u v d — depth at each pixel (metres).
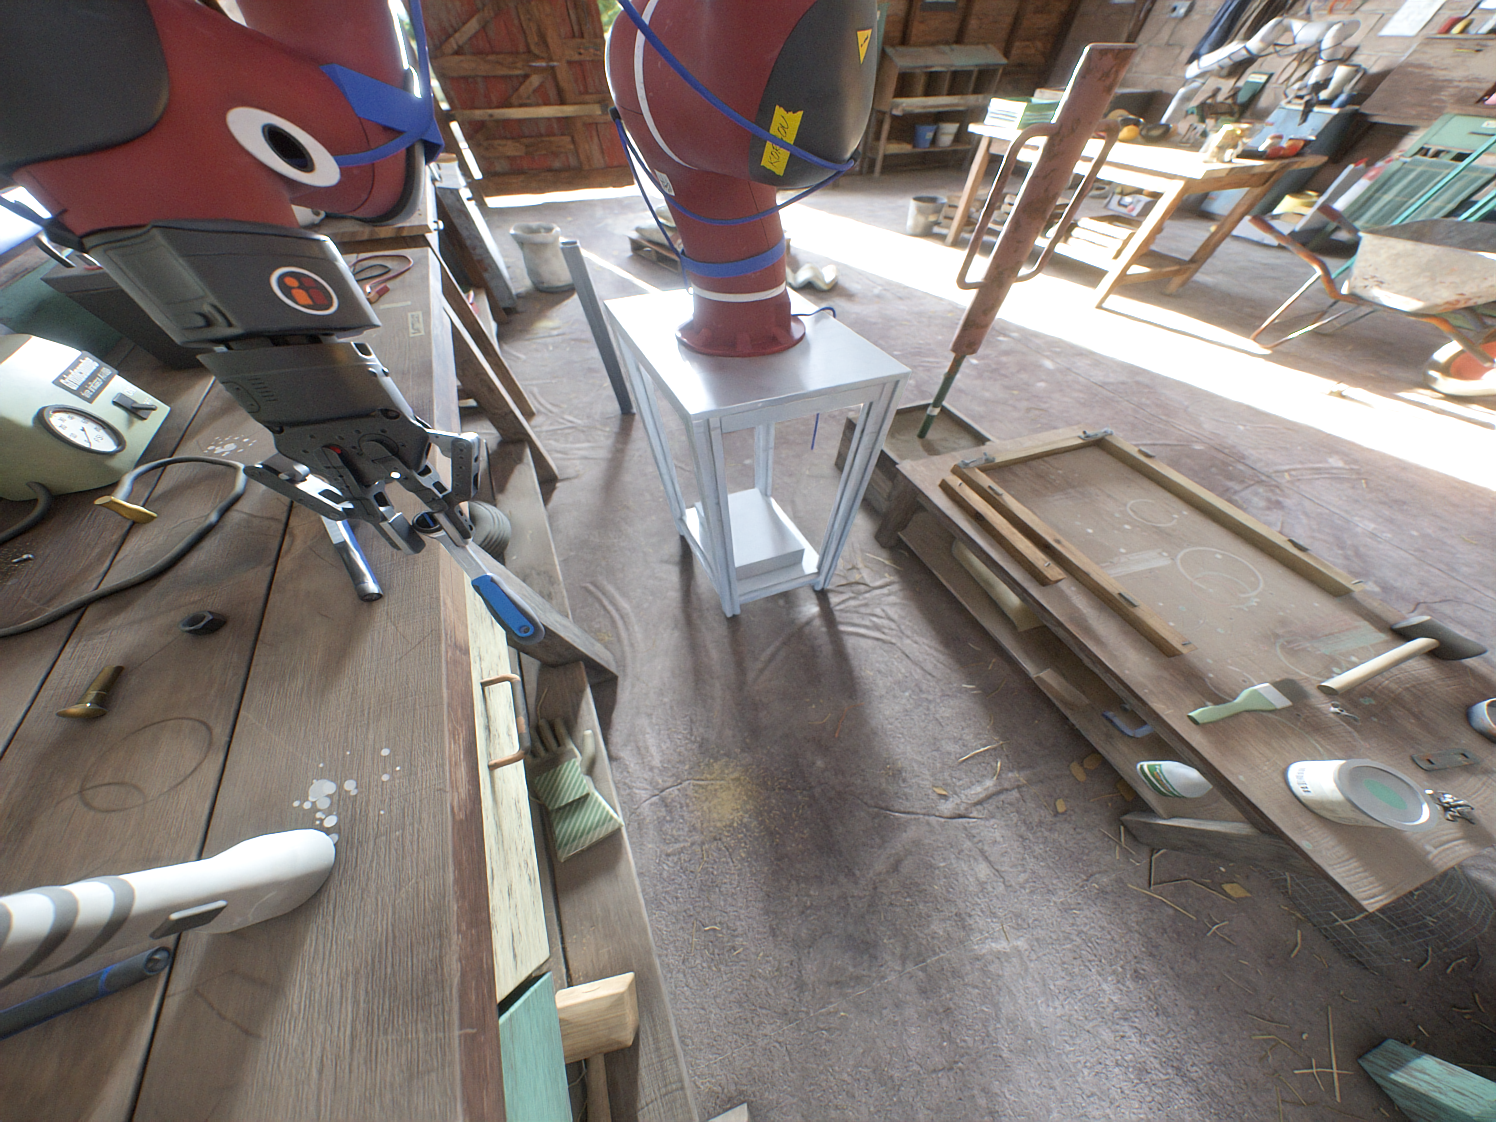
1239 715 0.792
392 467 0.289
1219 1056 0.791
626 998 0.640
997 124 2.868
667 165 0.474
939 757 1.112
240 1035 0.247
